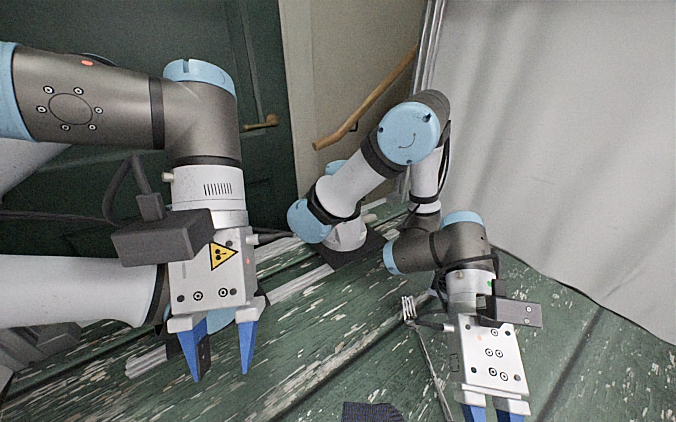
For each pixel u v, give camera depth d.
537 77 0.479
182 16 0.638
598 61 0.411
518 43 0.490
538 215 0.558
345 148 1.206
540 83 0.478
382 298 0.520
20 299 0.203
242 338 0.219
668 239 0.405
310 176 1.124
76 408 0.357
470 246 0.329
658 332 0.449
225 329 0.458
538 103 0.490
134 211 0.764
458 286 0.310
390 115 0.284
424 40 0.606
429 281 0.559
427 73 0.631
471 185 0.671
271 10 0.749
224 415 0.351
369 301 0.513
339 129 1.048
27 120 0.154
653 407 0.361
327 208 0.410
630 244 0.451
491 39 0.526
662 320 0.442
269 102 0.869
